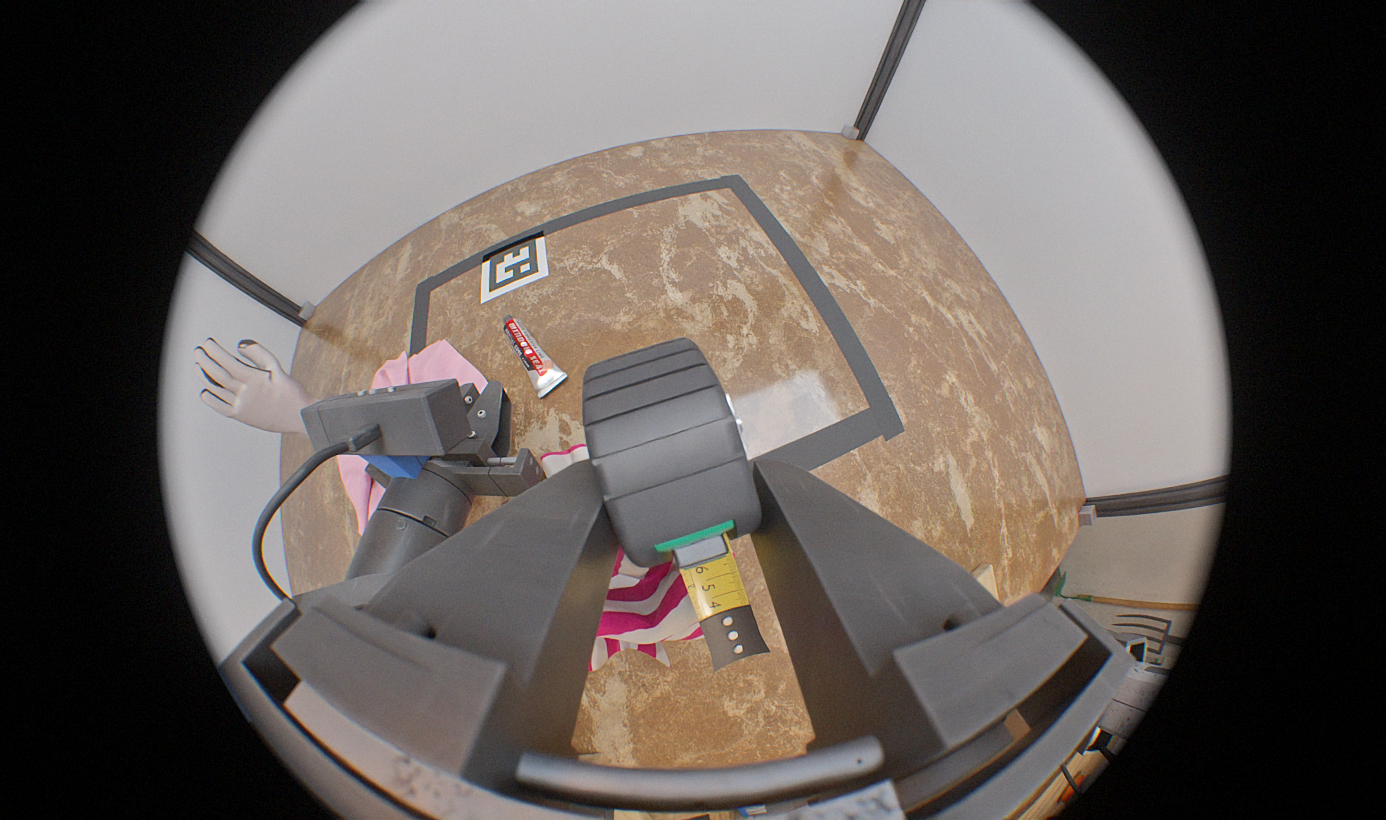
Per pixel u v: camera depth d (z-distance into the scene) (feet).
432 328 0.959
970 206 1.099
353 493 0.646
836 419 0.909
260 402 0.390
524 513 0.189
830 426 0.901
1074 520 0.816
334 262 0.915
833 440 0.890
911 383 0.958
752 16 0.671
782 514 0.212
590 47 0.701
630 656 0.703
